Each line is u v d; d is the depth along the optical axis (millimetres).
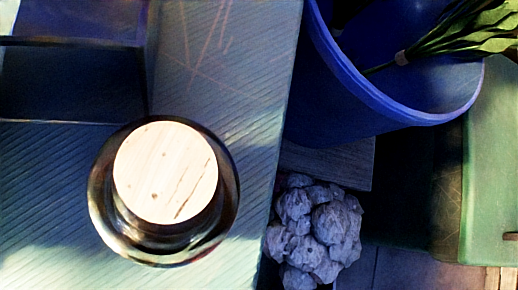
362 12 480
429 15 411
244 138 158
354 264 1003
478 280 1156
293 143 519
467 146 432
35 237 120
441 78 402
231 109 159
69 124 134
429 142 526
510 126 467
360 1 273
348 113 341
